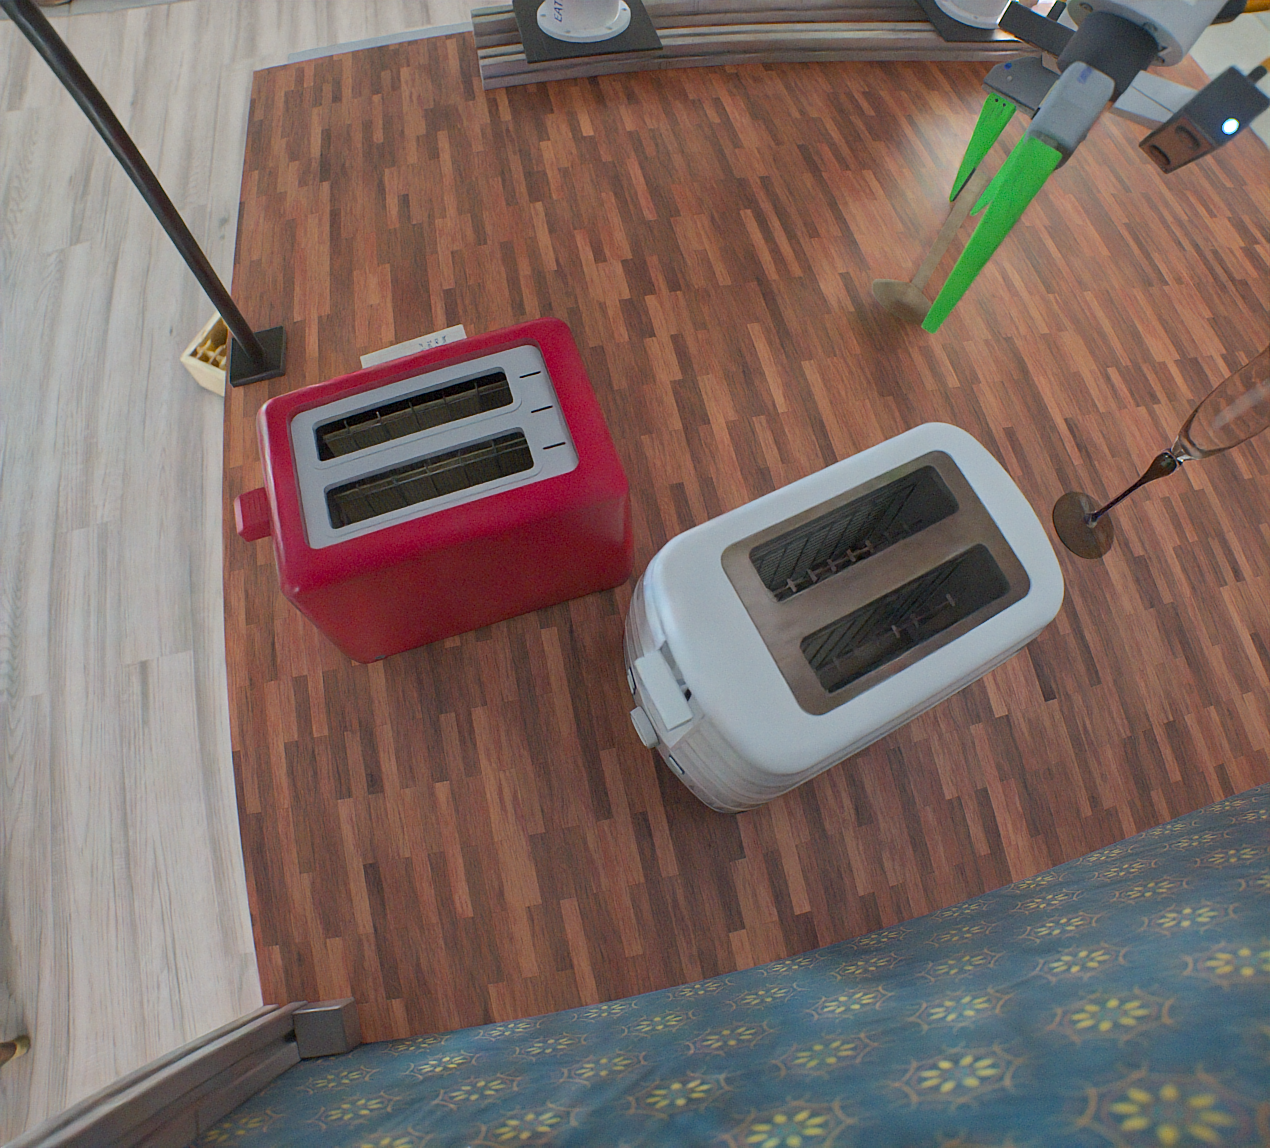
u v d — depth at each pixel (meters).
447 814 0.581
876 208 0.830
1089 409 0.742
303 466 0.485
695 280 0.776
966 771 0.605
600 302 0.761
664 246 0.792
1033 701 0.628
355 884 0.558
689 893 0.566
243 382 0.710
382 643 0.583
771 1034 0.366
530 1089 0.353
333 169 0.831
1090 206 0.862
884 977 0.417
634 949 0.550
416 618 0.560
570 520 0.496
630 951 0.549
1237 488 0.717
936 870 0.575
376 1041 0.515
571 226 0.799
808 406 0.725
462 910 0.555
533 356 0.519
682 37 0.892
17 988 1.236
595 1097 0.324
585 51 0.856
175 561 1.566
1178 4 0.331
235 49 2.245
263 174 0.829
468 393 0.545
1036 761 0.608
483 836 0.577
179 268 1.870
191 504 1.617
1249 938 0.287
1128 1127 0.186
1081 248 0.831
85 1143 0.277
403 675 0.620
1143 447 0.729
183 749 1.422
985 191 0.762
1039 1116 0.204
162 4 2.342
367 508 0.542
